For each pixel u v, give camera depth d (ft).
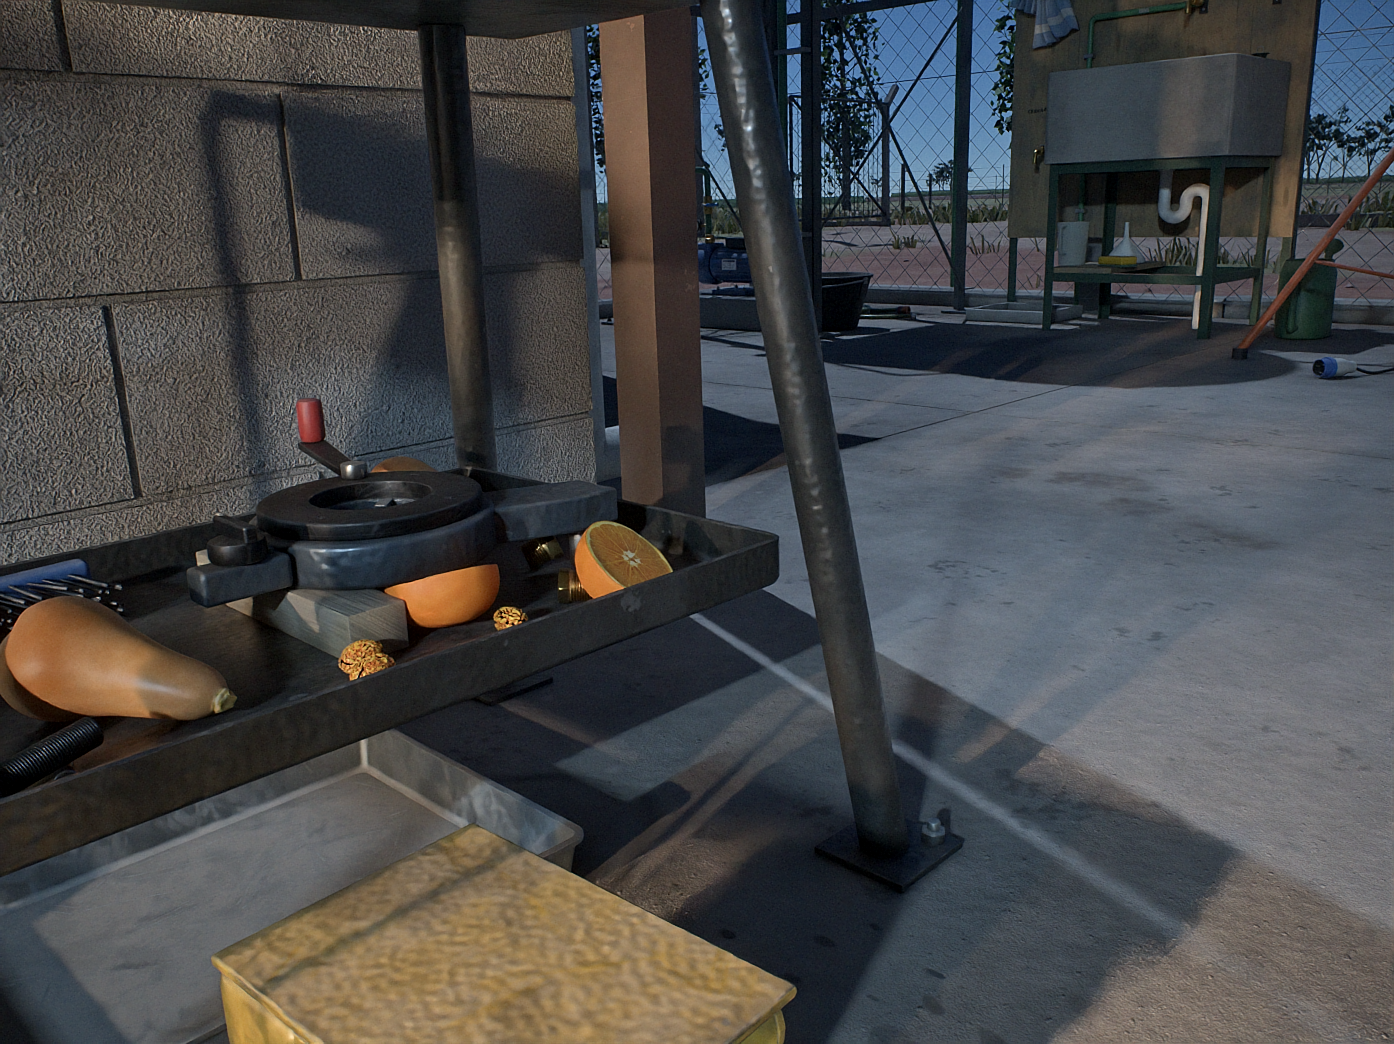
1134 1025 2.260
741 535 2.764
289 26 3.933
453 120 3.135
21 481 3.573
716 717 3.669
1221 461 6.852
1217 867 2.775
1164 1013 2.290
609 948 1.713
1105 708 3.643
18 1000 2.432
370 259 4.288
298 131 4.014
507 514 2.634
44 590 2.543
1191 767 3.256
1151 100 12.137
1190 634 4.223
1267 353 11.152
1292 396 8.863
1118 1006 2.314
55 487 3.645
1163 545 5.282
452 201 3.223
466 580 2.332
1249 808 3.032
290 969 1.689
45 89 3.446
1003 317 14.507
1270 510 5.791
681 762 3.382
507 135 4.625
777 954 2.507
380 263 4.320
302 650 2.351
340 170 4.147
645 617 2.392
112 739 1.975
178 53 3.695
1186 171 13.638
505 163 4.640
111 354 3.712
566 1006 1.592
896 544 5.428
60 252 3.546
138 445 3.807
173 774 1.727
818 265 13.518
